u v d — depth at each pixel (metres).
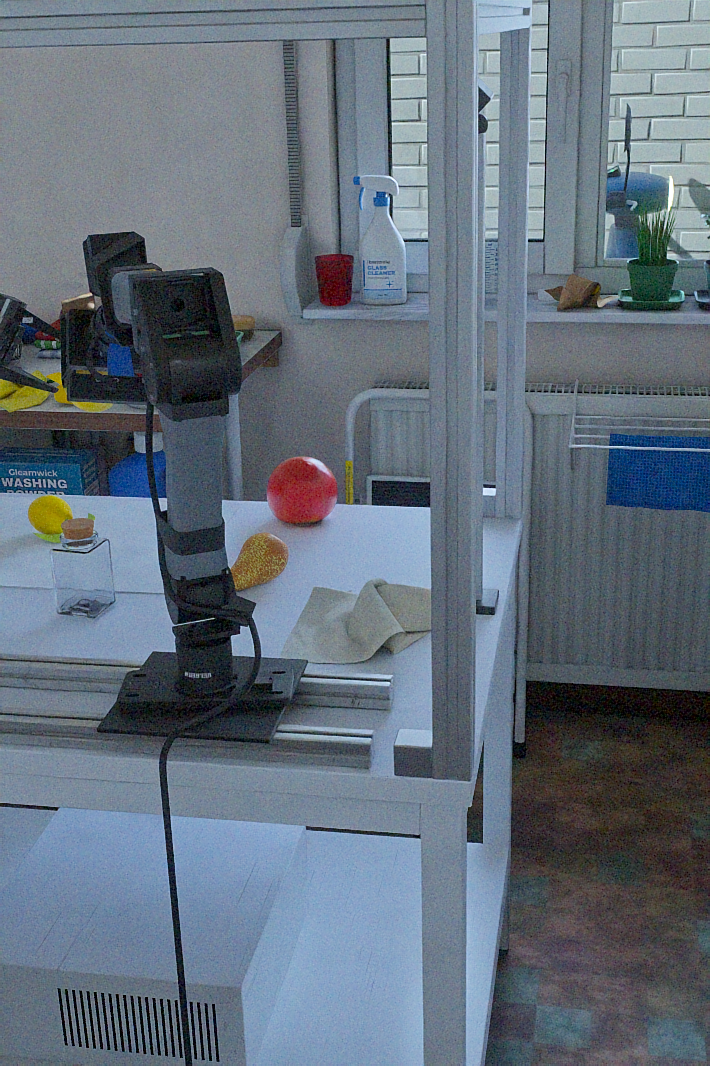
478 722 1.487
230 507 2.163
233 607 1.454
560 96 2.715
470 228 1.175
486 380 2.955
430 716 1.503
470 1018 1.886
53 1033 1.809
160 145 2.904
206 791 1.443
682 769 2.939
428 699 1.541
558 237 2.863
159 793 1.454
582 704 3.175
